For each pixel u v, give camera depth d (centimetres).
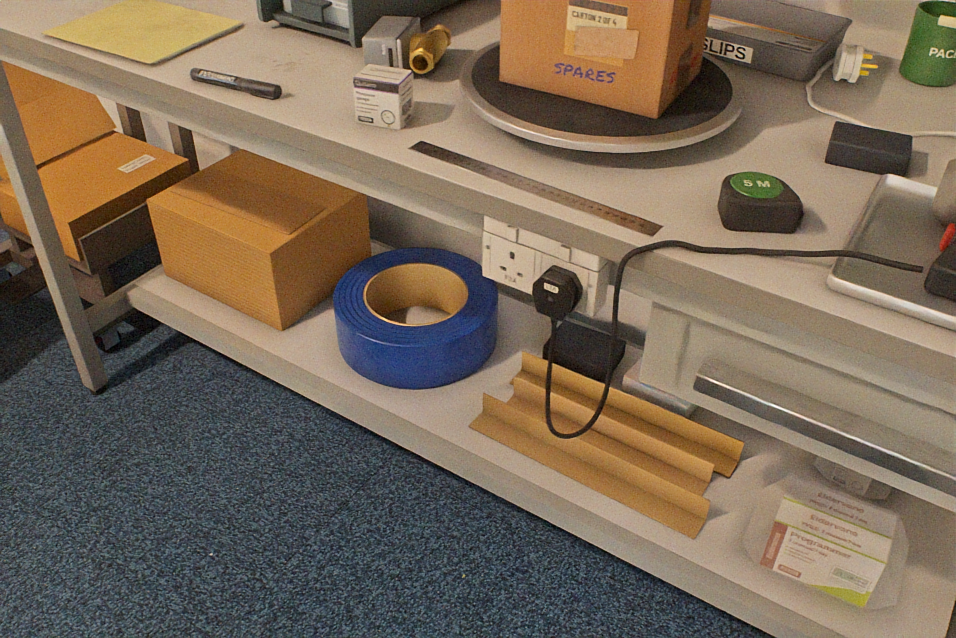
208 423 193.0
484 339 172.1
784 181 99.2
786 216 89.1
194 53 125.9
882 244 88.8
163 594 159.0
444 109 112.3
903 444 87.3
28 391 200.0
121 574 162.1
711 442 157.8
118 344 211.6
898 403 87.0
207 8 140.6
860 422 89.6
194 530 170.3
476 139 106.0
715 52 125.7
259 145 119.2
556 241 94.5
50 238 173.6
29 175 164.7
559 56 103.9
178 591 159.5
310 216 181.2
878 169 100.4
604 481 152.5
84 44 126.4
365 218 194.4
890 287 83.0
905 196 96.5
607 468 153.6
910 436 88.1
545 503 149.0
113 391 200.5
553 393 163.0
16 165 161.7
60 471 181.4
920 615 132.6
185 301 191.3
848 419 89.9
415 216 213.5
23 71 213.6
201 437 189.7
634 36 97.8
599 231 90.4
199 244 183.5
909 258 86.9
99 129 227.3
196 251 185.6
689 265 86.0
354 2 120.4
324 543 168.5
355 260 196.9
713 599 137.4
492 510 175.4
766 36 131.9
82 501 175.4
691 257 87.0
